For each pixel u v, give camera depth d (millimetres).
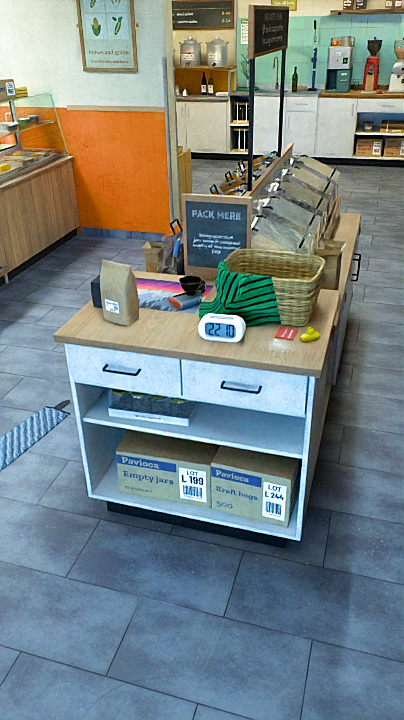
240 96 8282
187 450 2244
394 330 3750
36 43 4788
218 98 7935
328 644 1893
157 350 1876
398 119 7849
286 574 2134
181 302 2097
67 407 3082
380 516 2369
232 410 2207
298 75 7951
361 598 2040
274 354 1824
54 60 4814
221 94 8108
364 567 2153
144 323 2027
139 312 2104
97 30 4592
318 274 1929
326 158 7879
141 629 1954
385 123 7540
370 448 2740
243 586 2093
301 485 2019
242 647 1891
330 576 2122
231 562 2186
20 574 2158
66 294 4350
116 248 5197
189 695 1761
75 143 5117
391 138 7564
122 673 1824
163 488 2286
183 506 2291
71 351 1998
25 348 3646
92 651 1890
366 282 4426
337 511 2398
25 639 1931
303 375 1765
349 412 2990
